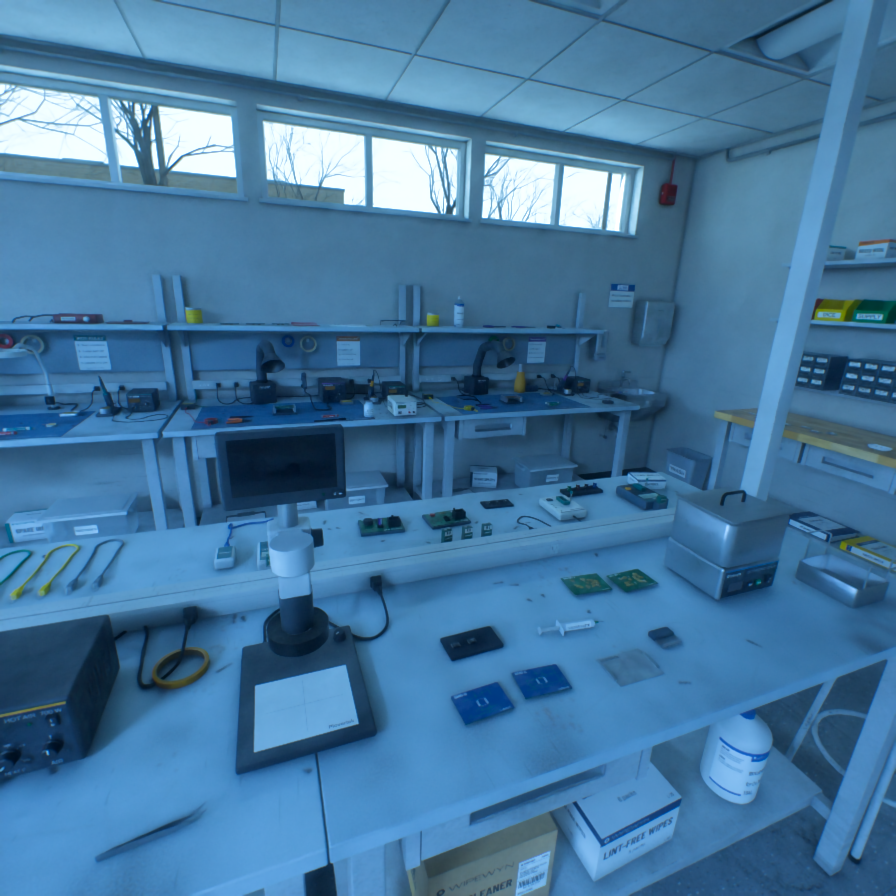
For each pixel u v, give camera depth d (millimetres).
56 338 2587
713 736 1375
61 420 2371
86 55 2340
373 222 3021
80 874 548
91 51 2315
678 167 3666
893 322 2455
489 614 1031
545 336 3632
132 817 610
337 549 1271
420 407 2924
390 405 2746
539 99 2706
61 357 2619
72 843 578
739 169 3373
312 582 1047
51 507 2550
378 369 3304
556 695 825
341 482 771
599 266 3674
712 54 2148
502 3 1834
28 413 2484
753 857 1404
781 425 1454
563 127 3130
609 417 3946
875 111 2607
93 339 2646
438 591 1105
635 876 1174
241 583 1026
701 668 897
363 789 656
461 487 3560
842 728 1851
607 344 3907
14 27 2114
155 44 2231
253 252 2838
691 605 1086
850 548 2585
